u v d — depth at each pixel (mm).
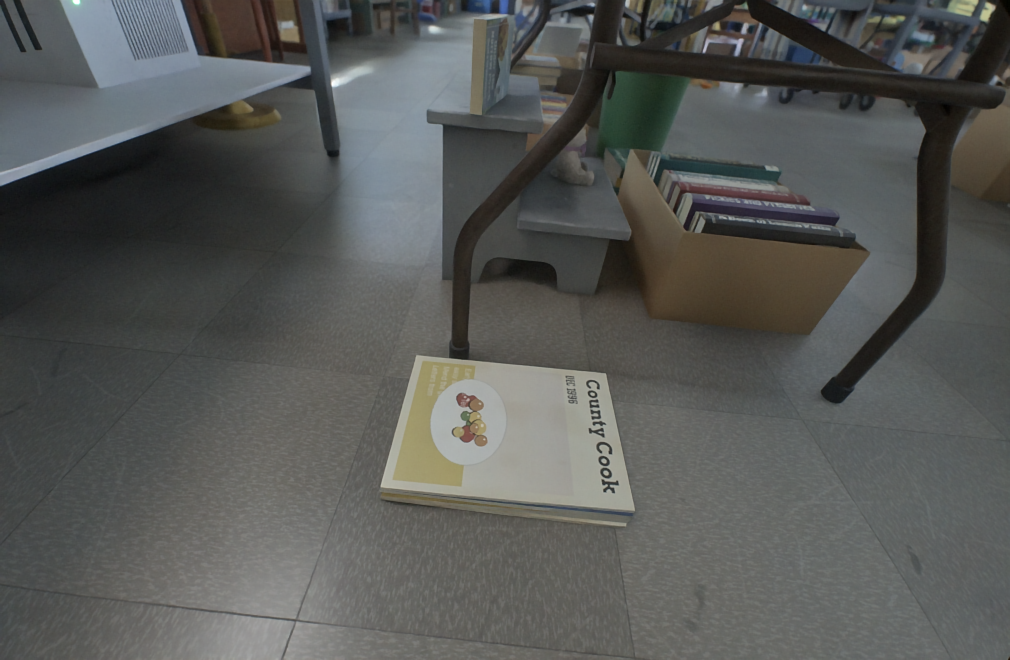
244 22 2550
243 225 909
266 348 623
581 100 393
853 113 2599
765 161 1606
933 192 421
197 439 496
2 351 580
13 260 747
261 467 475
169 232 863
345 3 3596
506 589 397
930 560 447
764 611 397
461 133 627
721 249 655
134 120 674
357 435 518
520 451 483
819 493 501
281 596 378
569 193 782
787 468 525
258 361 601
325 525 431
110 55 823
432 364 581
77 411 514
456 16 7223
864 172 1591
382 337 661
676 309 734
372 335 663
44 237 814
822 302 702
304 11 1048
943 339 769
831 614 400
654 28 5879
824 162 1660
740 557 435
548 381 572
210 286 731
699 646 372
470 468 461
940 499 506
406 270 815
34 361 570
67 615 356
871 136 2109
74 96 757
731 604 400
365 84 2165
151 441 489
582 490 450
